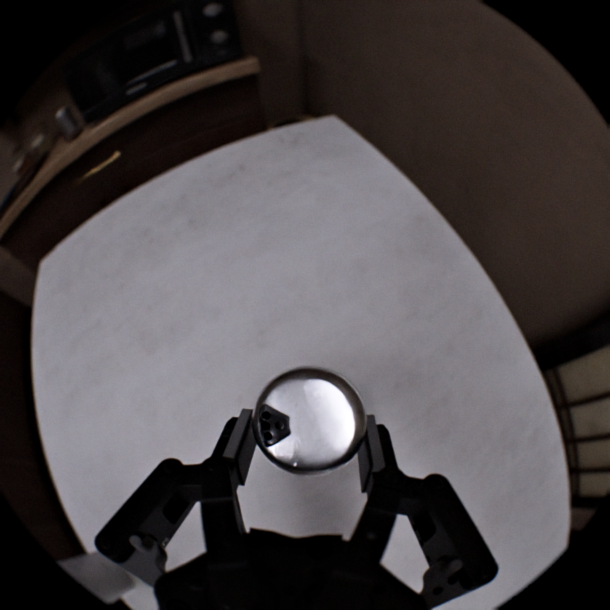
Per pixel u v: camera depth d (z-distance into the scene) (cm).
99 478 23.2
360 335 29.7
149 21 20.6
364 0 28.2
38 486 56.8
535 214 31.8
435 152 49.7
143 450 25.3
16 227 42.4
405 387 27.1
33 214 45.2
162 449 25.4
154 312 32.2
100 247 38.1
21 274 87.7
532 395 24.7
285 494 23.4
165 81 40.7
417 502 7.6
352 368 28.3
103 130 40.5
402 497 7.8
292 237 35.2
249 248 35.0
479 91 27.7
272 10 47.7
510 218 38.4
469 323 29.3
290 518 22.2
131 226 39.0
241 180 40.7
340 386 11.3
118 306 33.0
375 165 40.7
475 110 31.9
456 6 13.1
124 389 28.3
